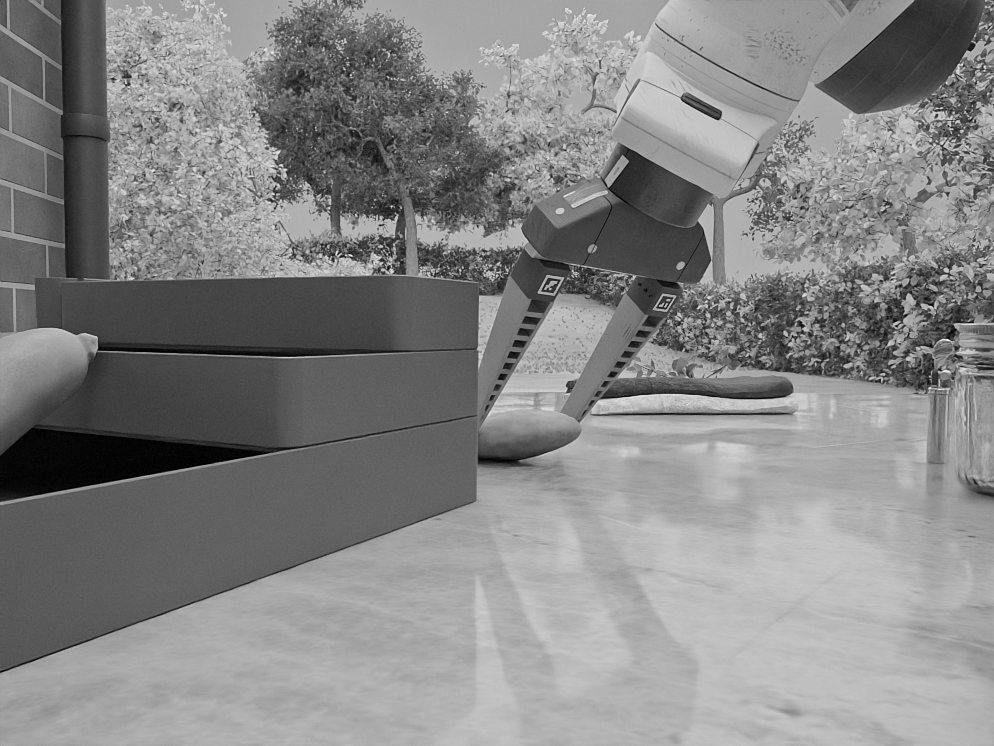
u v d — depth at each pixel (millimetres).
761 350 23985
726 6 416
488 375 537
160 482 270
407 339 391
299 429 327
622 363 580
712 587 308
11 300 1301
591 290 44308
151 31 20305
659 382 926
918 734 198
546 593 299
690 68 428
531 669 233
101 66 1431
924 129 18544
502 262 43515
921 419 889
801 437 732
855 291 19501
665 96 414
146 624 264
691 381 932
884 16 473
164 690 217
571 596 296
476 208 38589
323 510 341
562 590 302
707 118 412
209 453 547
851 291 18848
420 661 237
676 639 256
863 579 319
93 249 1432
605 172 490
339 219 41641
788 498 470
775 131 444
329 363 341
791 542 373
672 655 244
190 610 277
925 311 15961
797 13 408
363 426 363
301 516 330
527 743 191
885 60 484
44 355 338
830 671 233
